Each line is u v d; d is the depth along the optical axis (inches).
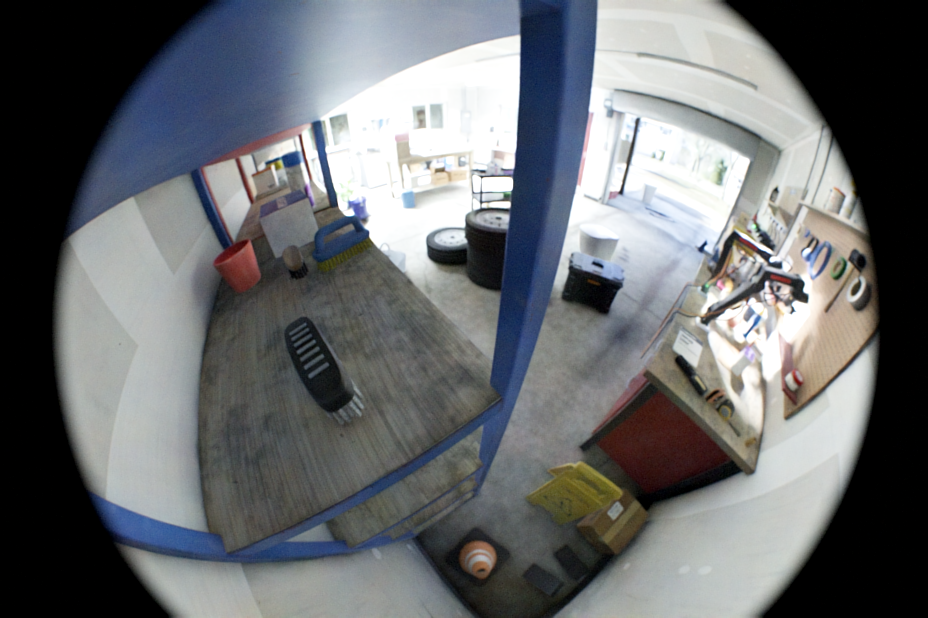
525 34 2.61
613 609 18.49
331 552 12.90
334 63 4.13
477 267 94.09
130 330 5.42
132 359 5.20
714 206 317.60
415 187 178.59
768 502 10.72
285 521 6.71
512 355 8.78
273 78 3.49
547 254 5.87
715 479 24.02
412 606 17.05
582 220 156.03
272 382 11.39
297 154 25.25
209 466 7.42
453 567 37.30
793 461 10.37
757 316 30.78
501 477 52.34
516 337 8.07
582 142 4.11
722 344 33.52
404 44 3.82
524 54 2.95
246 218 34.88
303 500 7.51
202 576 3.04
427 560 36.35
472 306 93.01
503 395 10.98
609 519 36.64
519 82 3.47
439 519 42.55
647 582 18.99
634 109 108.73
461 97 212.89
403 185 162.67
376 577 17.01
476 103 227.03
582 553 37.83
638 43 36.17
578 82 3.00
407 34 3.18
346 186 167.38
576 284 87.44
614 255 123.27
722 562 10.69
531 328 7.96
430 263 113.76
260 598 4.85
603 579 28.42
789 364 19.01
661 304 95.03
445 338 13.70
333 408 9.20
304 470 8.42
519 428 60.96
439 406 10.92
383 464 9.00
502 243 83.27
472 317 89.02
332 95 8.92
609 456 50.14
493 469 53.78
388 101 177.43
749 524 11.35
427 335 13.86
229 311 15.70
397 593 17.35
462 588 34.34
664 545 23.88
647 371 31.37
